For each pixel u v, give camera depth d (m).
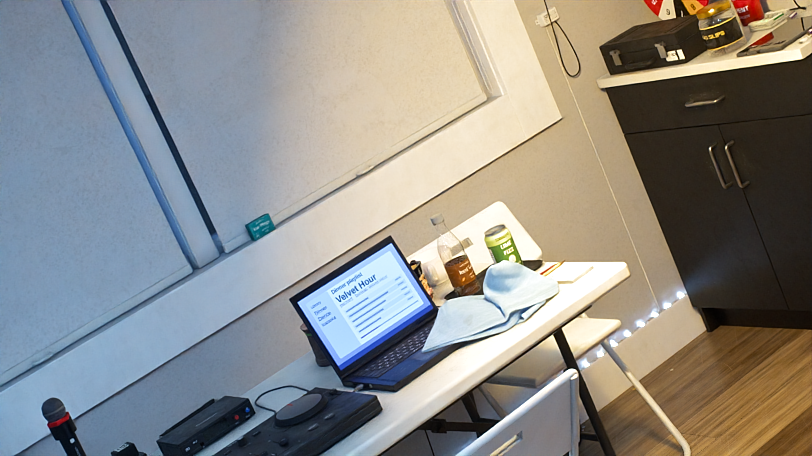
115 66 4.169
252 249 4.294
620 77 4.822
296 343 4.383
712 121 4.629
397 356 3.705
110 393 4.073
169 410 4.179
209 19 4.300
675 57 4.625
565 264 3.883
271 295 4.323
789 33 4.366
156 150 4.226
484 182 4.727
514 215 4.783
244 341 4.299
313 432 3.393
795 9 4.661
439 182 4.619
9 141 4.012
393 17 4.608
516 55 4.772
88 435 4.060
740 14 4.719
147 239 4.202
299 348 4.388
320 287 3.766
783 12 4.601
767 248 4.703
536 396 3.052
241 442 3.505
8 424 3.930
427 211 4.618
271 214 4.385
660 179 4.935
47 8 4.073
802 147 4.398
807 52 4.224
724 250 4.858
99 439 4.076
